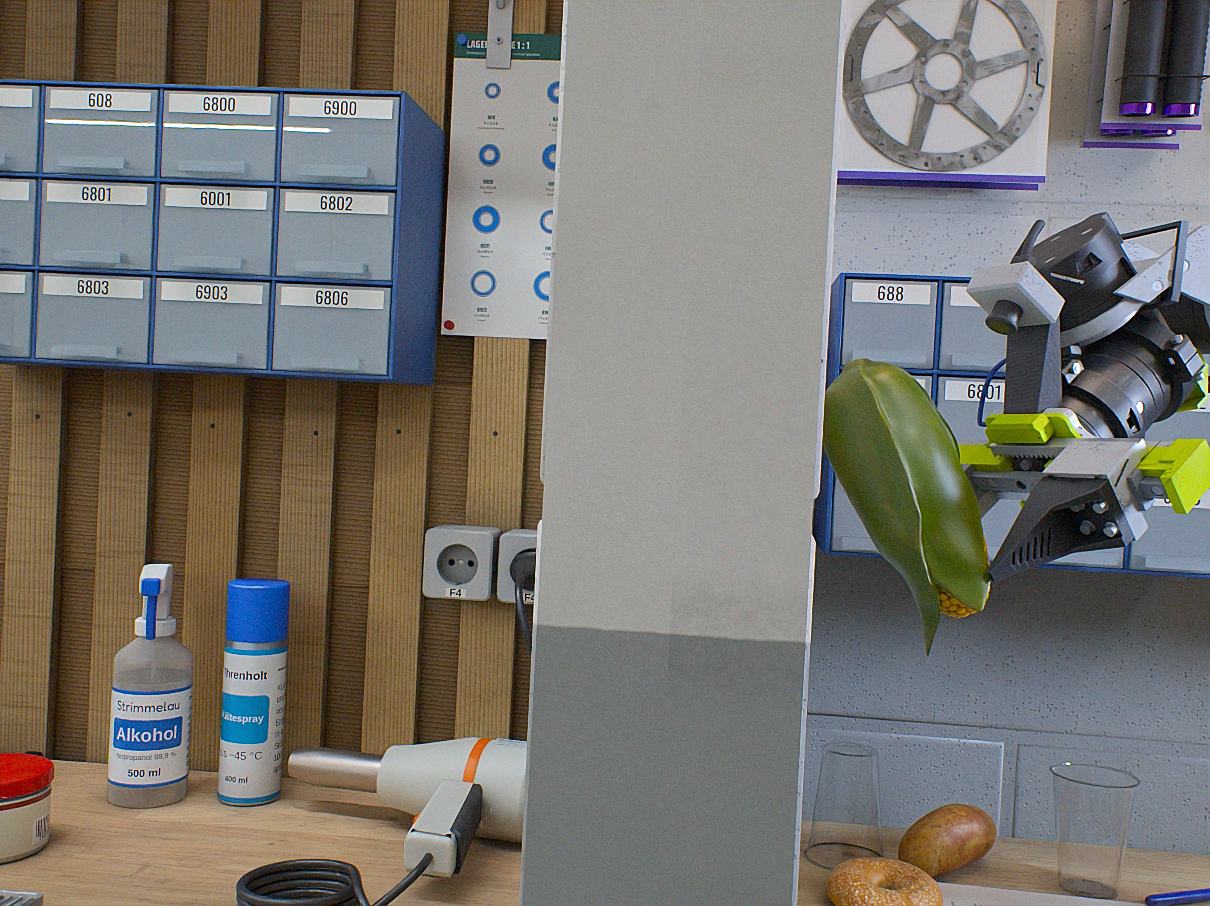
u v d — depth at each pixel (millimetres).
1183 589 1131
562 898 432
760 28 420
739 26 421
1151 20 1037
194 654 1225
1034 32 1088
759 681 424
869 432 604
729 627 424
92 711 1237
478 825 1039
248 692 1114
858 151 1107
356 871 884
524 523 1206
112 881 934
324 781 1098
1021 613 1146
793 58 419
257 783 1120
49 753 1250
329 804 1137
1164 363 669
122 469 1230
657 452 426
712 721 425
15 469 1241
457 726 1200
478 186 1189
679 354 425
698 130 423
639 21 424
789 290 421
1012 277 627
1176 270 659
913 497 595
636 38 424
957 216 1147
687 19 423
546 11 1186
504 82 1185
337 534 1224
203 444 1221
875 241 1154
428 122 1125
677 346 425
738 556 424
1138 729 1137
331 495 1209
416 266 1109
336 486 1222
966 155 1096
